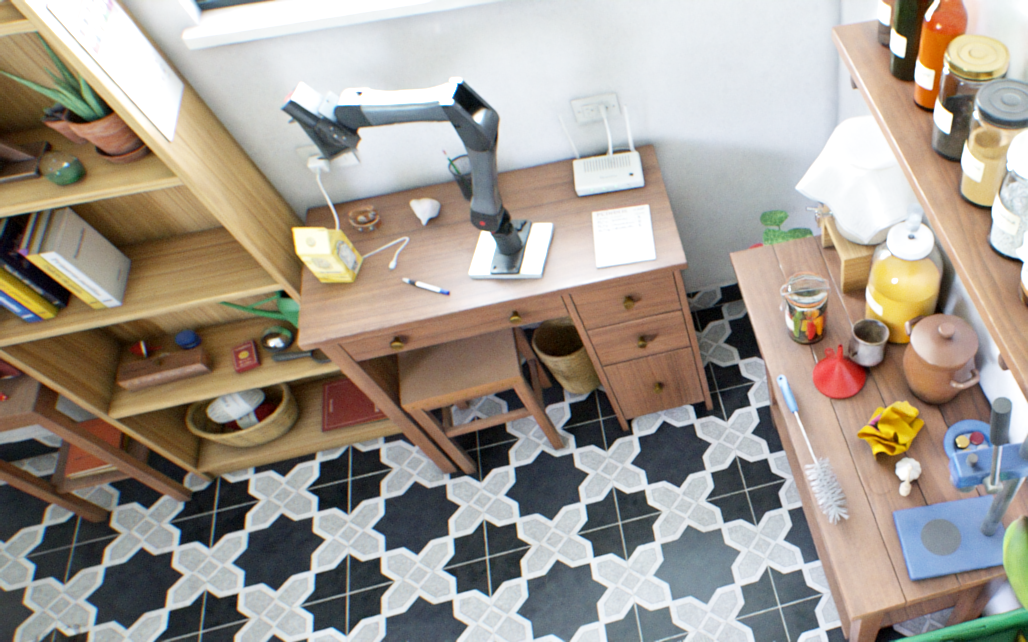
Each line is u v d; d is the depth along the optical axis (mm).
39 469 2437
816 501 1520
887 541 1476
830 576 2060
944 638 1532
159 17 1538
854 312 1775
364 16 1608
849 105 2080
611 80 1931
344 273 1823
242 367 2113
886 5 1287
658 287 1970
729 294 2757
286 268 1861
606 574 2251
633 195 2009
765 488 2398
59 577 2248
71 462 2209
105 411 2047
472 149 1571
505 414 2255
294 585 2234
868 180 1519
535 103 1926
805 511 2161
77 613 2191
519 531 2323
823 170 1555
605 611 2192
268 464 2446
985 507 1491
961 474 1167
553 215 1971
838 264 1853
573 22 1781
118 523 2339
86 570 2259
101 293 1775
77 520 2344
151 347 2148
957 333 1518
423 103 1498
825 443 1590
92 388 2023
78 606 2202
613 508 2363
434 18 1687
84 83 1435
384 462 2449
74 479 2211
